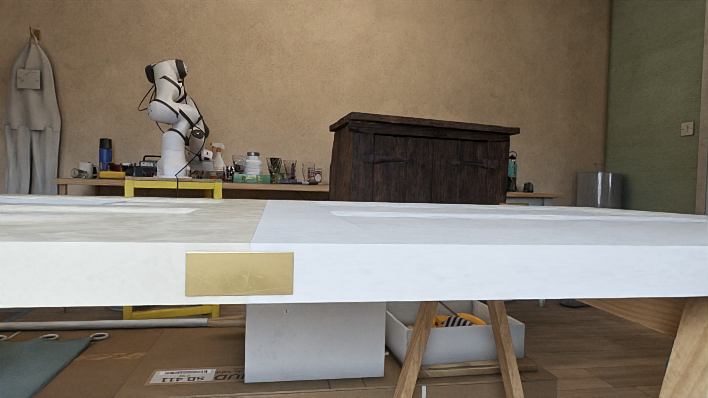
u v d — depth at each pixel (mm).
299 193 3288
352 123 1949
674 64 3074
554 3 3582
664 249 305
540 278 290
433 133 2050
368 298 271
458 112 3475
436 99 3442
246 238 280
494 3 3496
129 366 1220
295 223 401
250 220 420
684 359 402
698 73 2898
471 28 3470
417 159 2045
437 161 2075
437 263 278
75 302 243
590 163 3684
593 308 2959
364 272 270
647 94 3292
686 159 2968
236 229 333
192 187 2184
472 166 2130
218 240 266
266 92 3224
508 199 2900
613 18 3643
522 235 349
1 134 2944
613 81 3627
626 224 604
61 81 2994
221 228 338
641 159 3332
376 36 3346
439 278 278
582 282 295
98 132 3043
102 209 563
